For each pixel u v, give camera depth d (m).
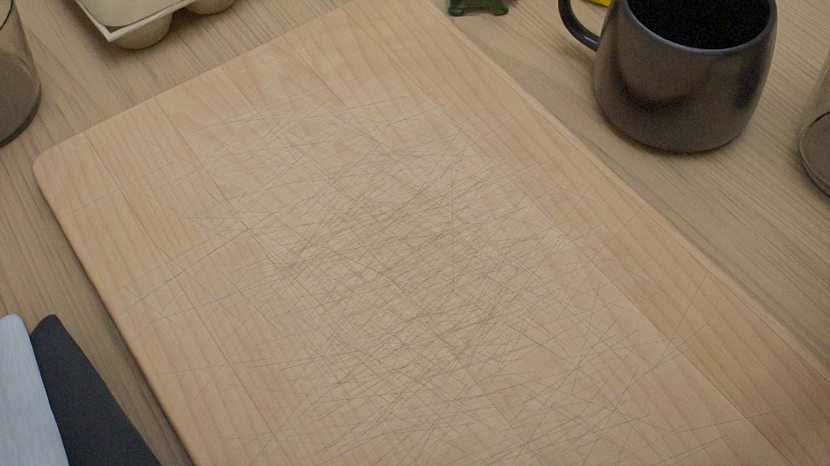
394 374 0.441
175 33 0.629
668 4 0.589
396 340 0.453
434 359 0.446
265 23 0.635
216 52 0.616
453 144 0.535
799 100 0.585
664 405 0.430
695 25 0.596
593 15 0.639
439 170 0.523
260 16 0.639
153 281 0.476
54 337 0.458
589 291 0.471
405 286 0.473
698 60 0.499
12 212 0.531
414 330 0.456
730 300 0.467
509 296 0.469
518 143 0.535
